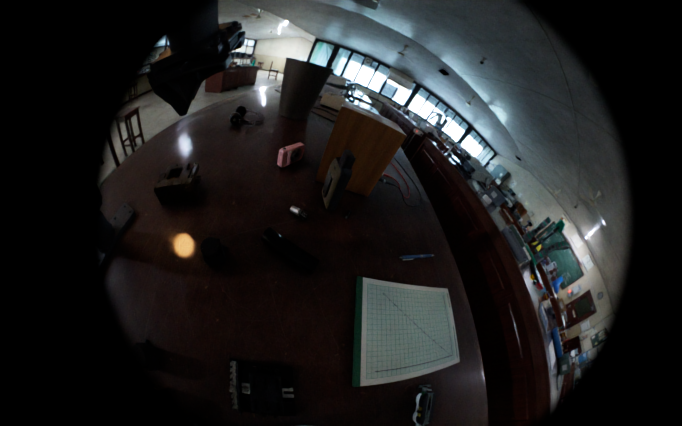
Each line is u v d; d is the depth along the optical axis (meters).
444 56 2.476
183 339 0.092
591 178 1.011
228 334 0.143
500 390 0.500
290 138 0.538
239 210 0.278
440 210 1.903
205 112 0.413
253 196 0.315
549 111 1.212
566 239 3.536
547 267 1.735
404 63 4.084
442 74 3.586
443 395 0.185
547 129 1.692
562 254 3.593
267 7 1.408
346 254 0.338
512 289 0.866
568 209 3.243
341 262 0.320
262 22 2.676
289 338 0.187
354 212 0.432
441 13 0.958
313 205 0.383
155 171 0.181
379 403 0.156
